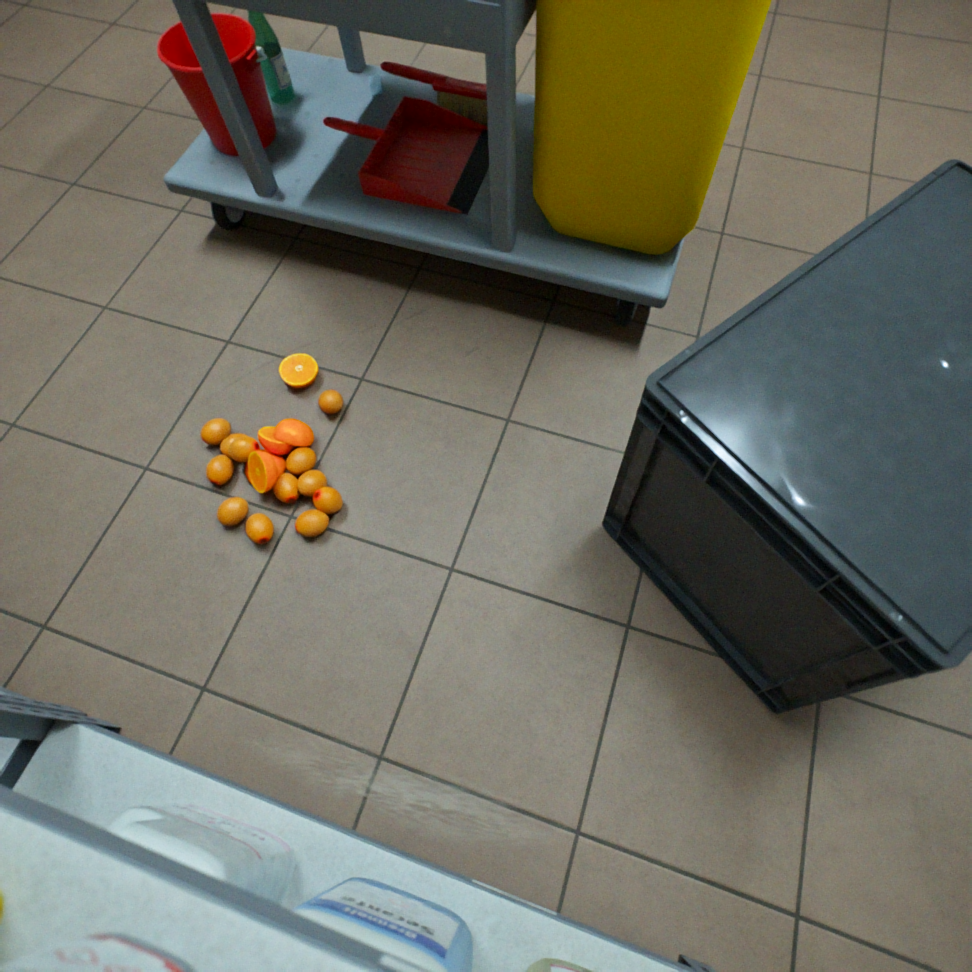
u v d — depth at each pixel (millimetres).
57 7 1830
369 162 1195
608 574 1039
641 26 791
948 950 810
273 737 932
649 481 856
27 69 1695
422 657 983
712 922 824
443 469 1130
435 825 878
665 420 712
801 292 760
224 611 1019
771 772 903
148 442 1164
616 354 1240
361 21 853
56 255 1383
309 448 1153
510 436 1159
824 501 636
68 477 1133
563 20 814
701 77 820
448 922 674
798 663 805
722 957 808
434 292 1318
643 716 940
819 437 669
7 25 1790
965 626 578
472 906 752
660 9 767
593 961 727
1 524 1093
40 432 1176
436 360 1239
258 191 1215
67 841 399
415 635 998
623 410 1182
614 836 870
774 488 636
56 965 310
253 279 1342
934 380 700
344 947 384
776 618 784
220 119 1197
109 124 1587
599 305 1296
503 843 868
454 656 983
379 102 1354
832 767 905
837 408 685
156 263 1368
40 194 1472
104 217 1435
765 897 836
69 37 1761
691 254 1358
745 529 725
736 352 720
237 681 969
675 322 1274
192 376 1230
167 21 1793
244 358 1248
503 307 1297
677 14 766
